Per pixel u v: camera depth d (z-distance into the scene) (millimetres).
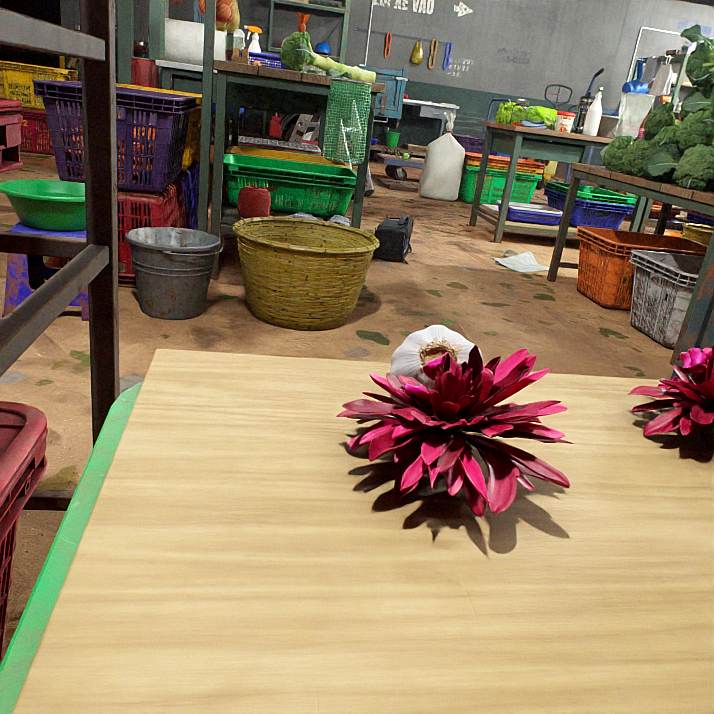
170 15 8108
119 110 2695
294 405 412
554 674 235
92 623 230
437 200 5794
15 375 1566
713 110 2388
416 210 5041
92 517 284
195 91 3545
